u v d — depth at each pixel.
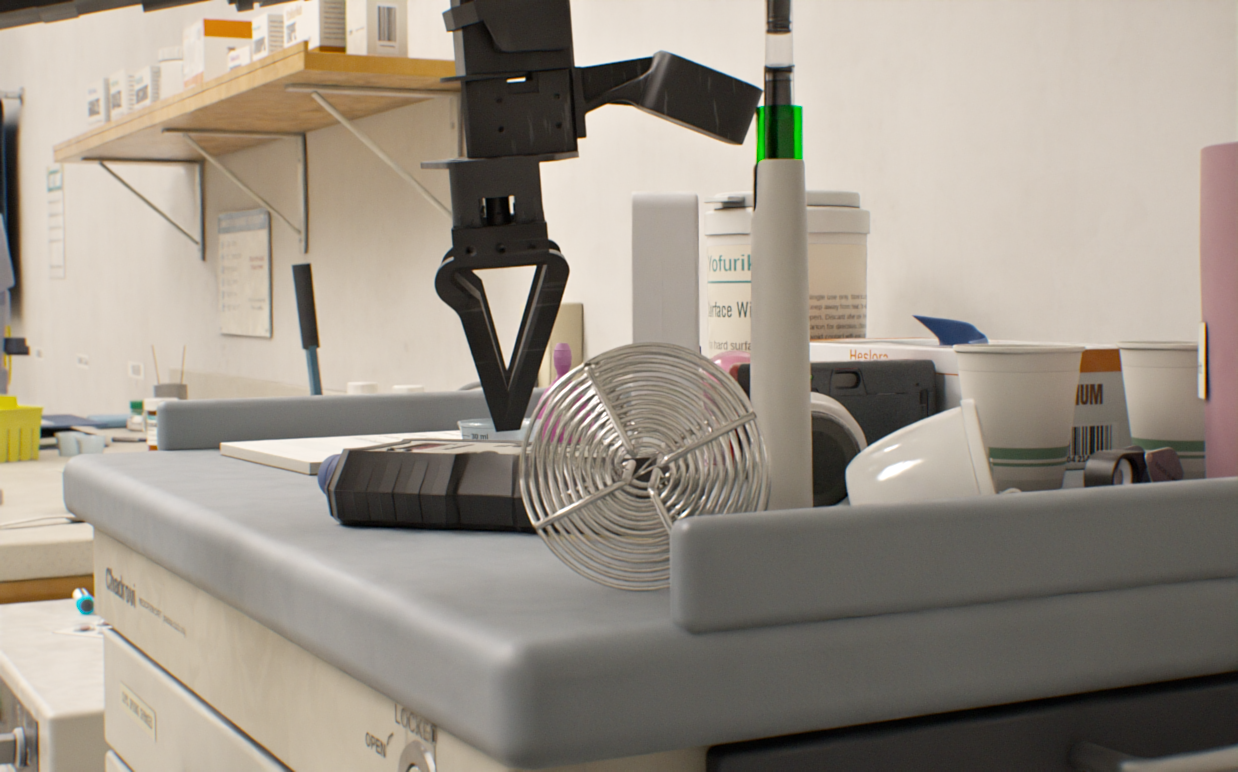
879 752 0.584
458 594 0.594
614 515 0.594
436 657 0.553
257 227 2.882
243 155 2.968
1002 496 0.593
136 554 0.997
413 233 2.277
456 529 0.756
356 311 2.482
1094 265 1.171
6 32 5.136
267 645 0.769
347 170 2.499
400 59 1.945
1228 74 1.064
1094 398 0.987
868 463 0.639
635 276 0.908
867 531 0.563
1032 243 1.224
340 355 2.550
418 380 2.276
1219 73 1.070
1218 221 0.797
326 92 2.063
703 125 0.735
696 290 0.908
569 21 0.728
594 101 0.740
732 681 0.541
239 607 0.761
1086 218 1.176
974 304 1.282
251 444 1.092
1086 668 0.605
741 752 0.561
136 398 3.747
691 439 0.591
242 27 2.523
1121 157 1.146
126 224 3.785
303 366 2.707
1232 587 0.637
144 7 0.708
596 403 0.592
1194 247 1.092
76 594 1.680
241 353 3.014
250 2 0.713
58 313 4.527
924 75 1.326
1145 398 0.921
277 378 2.830
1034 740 0.614
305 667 0.721
